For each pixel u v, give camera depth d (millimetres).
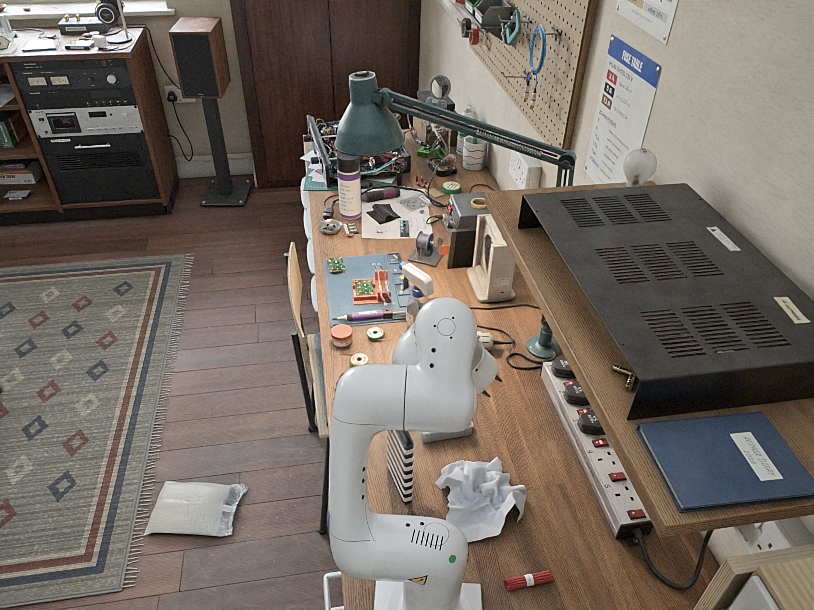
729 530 1026
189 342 2567
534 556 1067
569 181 1207
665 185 1007
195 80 2989
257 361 2486
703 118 996
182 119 3481
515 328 1530
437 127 2270
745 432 676
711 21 956
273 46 3122
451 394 731
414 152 2292
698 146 1015
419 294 1432
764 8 846
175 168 3557
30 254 3046
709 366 683
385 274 1644
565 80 1446
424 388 734
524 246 979
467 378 741
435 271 1712
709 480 628
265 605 1733
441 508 1137
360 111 1245
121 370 2430
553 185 1633
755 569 601
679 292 786
